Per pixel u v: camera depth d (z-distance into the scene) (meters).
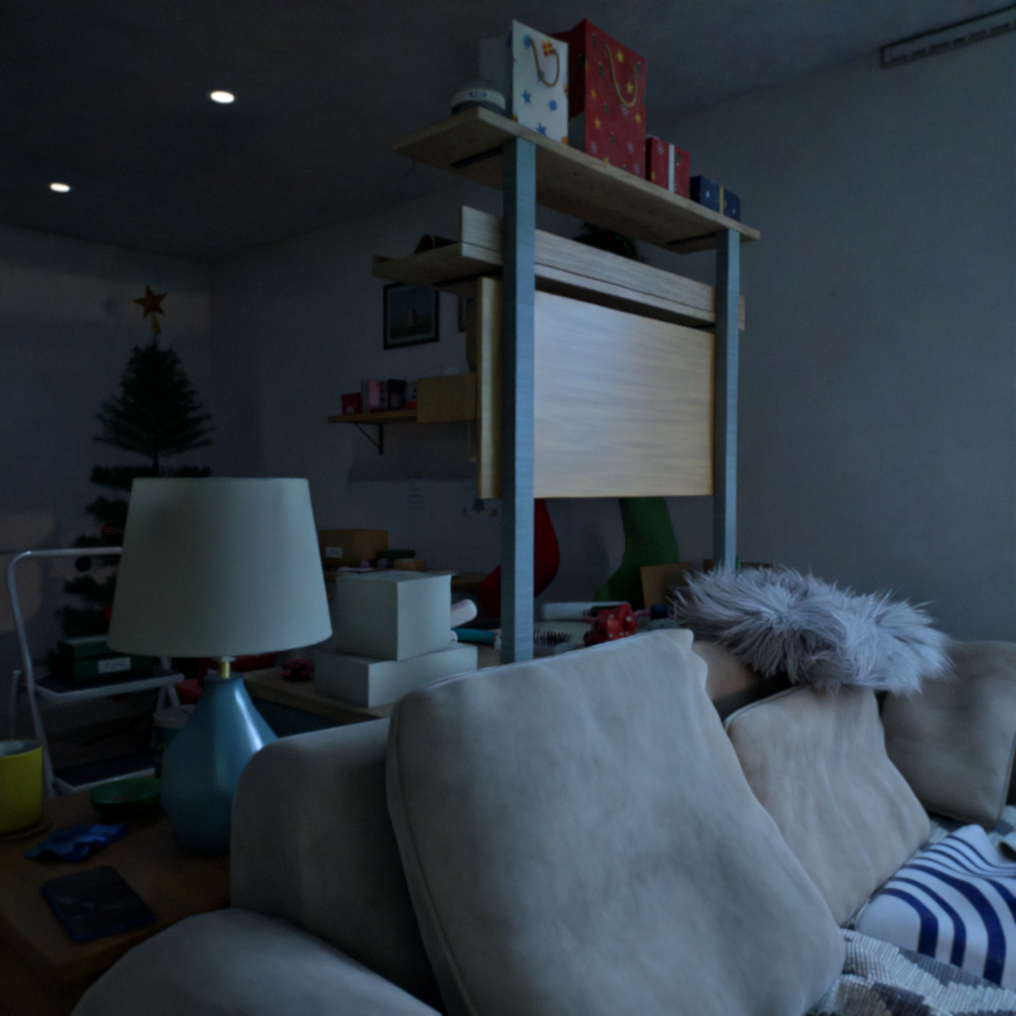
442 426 3.172
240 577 0.980
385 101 2.416
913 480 2.088
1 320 3.593
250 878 0.874
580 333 1.404
